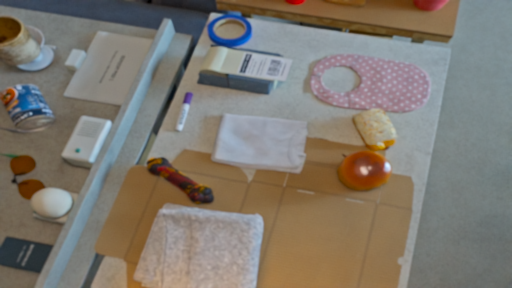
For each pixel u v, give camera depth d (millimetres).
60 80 1308
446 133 2033
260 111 1265
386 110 1259
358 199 1164
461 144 2012
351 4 1391
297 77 1305
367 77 1300
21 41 1137
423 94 1278
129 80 1293
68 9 1555
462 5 2300
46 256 1085
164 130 1245
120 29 1373
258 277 1093
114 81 1292
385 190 1172
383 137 1183
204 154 1214
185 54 1348
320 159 1206
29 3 1569
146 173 1195
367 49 1339
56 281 1082
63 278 1098
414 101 1270
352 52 1336
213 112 1265
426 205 1908
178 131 1241
